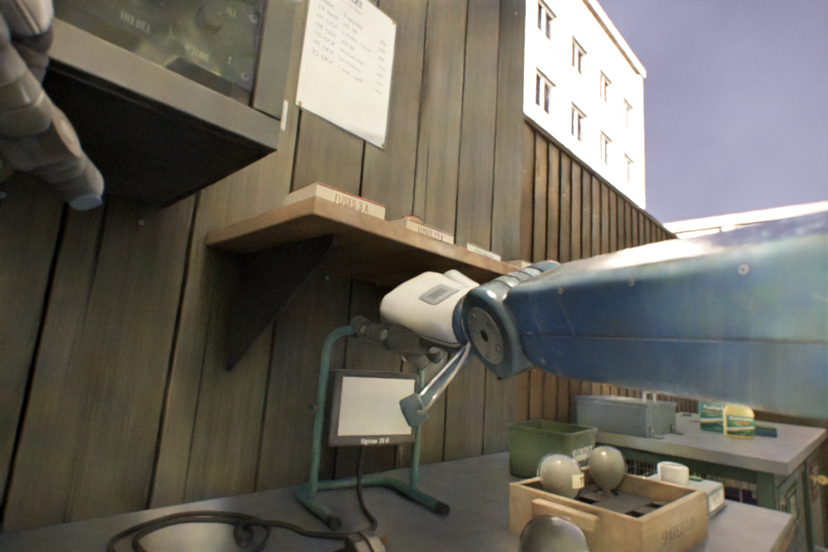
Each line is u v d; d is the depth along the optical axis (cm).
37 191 54.3
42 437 53.1
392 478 78.1
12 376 51.5
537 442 89.9
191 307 65.8
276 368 74.6
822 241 15.1
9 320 51.7
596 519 52.2
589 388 189.7
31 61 20.9
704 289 18.8
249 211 73.2
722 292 18.1
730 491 217.3
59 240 57.3
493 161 125.9
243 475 69.4
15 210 52.8
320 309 81.5
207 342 67.1
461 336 43.0
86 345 56.7
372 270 77.2
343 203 55.9
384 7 99.0
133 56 34.6
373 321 90.2
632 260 24.0
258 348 72.6
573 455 88.2
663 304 20.8
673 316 20.5
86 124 40.3
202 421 65.7
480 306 35.8
